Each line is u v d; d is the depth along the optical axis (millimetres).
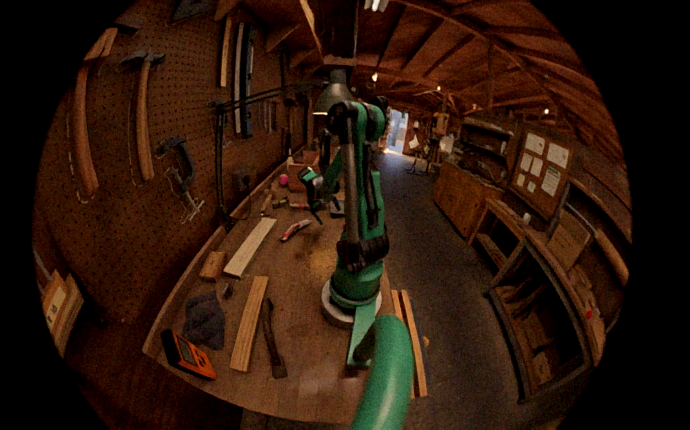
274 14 370
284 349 311
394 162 5602
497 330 968
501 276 1115
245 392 214
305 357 302
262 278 445
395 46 2223
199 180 454
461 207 2112
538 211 973
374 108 206
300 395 230
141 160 192
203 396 340
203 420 259
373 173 241
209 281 429
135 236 224
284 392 231
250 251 526
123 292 170
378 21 1514
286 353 304
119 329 133
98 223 116
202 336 271
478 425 325
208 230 561
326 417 194
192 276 406
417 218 2539
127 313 167
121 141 139
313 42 771
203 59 267
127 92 96
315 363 292
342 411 206
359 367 223
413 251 1909
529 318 707
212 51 280
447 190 2482
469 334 1018
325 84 396
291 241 609
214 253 490
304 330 355
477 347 898
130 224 208
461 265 1716
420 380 248
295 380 256
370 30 1832
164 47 111
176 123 292
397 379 62
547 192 845
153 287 271
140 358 162
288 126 1325
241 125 639
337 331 358
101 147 90
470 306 1251
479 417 382
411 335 344
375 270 301
